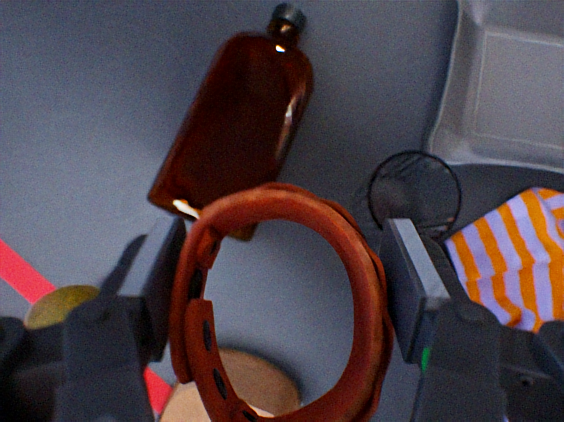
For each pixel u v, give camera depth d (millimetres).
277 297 374
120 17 390
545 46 385
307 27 390
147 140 383
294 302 373
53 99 385
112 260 376
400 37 389
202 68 387
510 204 366
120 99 385
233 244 377
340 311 373
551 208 366
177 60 388
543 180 381
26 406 80
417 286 92
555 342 77
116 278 100
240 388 307
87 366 71
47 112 384
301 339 371
